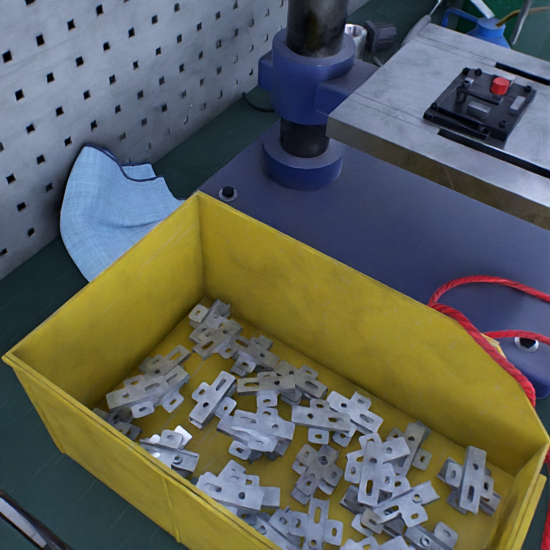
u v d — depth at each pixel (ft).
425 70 1.875
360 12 3.539
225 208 1.657
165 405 1.689
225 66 2.656
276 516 1.513
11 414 1.752
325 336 1.777
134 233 2.216
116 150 2.289
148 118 2.364
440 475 1.634
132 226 2.209
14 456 1.669
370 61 3.172
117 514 1.578
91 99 2.054
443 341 1.483
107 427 1.214
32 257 2.158
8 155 1.862
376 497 1.487
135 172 2.415
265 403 1.699
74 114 2.019
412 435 1.678
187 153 2.591
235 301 1.952
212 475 1.601
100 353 1.642
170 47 2.280
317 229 2.149
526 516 1.377
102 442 1.320
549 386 1.785
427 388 1.648
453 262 2.071
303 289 1.687
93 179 2.096
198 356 1.897
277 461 1.679
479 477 1.567
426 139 1.636
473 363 1.471
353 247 2.098
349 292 1.575
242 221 1.647
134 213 2.226
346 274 1.534
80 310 1.468
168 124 2.495
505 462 1.660
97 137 2.166
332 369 1.874
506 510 1.537
